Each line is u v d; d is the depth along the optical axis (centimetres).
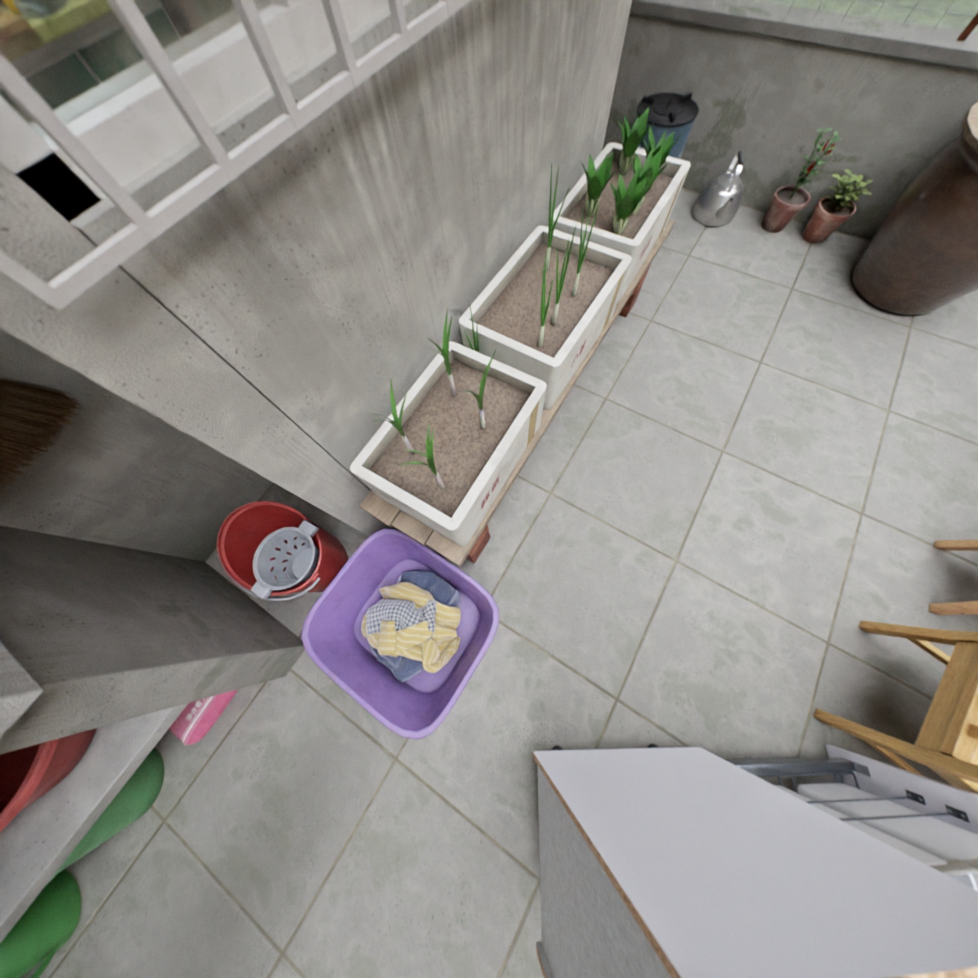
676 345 151.9
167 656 69.9
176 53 37.1
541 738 102.3
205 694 81.6
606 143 192.7
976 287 131.5
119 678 59.8
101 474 87.9
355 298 64.9
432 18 48.8
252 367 54.2
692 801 65.3
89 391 78.5
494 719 104.7
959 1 250.0
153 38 29.4
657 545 120.9
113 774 73.3
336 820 97.9
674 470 130.7
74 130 32.2
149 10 150.7
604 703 104.6
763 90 149.3
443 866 93.1
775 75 144.5
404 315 78.9
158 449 96.5
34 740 52.3
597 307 92.6
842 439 131.6
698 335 153.2
